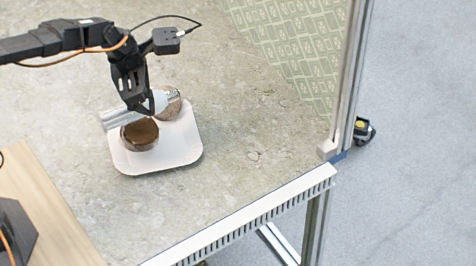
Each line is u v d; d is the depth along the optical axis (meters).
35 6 2.108
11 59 1.460
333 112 1.790
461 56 3.021
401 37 3.071
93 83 1.968
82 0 2.122
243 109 1.930
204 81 1.976
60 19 1.586
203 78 1.981
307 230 2.100
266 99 1.947
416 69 2.984
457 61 3.008
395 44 3.051
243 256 2.548
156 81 1.974
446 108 2.885
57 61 1.548
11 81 1.968
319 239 2.125
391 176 2.721
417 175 2.725
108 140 1.853
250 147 1.869
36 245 1.705
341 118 1.773
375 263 2.540
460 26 3.106
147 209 1.774
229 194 1.797
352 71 1.677
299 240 2.582
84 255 1.693
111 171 1.827
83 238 1.716
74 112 1.918
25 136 1.878
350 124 1.806
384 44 3.050
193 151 1.850
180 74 1.987
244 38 2.055
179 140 1.877
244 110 1.928
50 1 2.119
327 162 1.852
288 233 2.596
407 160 2.758
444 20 3.122
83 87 1.961
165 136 1.882
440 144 2.797
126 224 1.752
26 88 1.957
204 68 1.999
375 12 3.141
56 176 1.818
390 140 2.804
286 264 2.306
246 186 1.810
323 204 1.998
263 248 2.565
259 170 1.834
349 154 2.769
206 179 1.819
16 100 1.936
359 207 2.653
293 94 1.957
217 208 1.777
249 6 1.973
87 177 1.818
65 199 1.785
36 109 1.922
